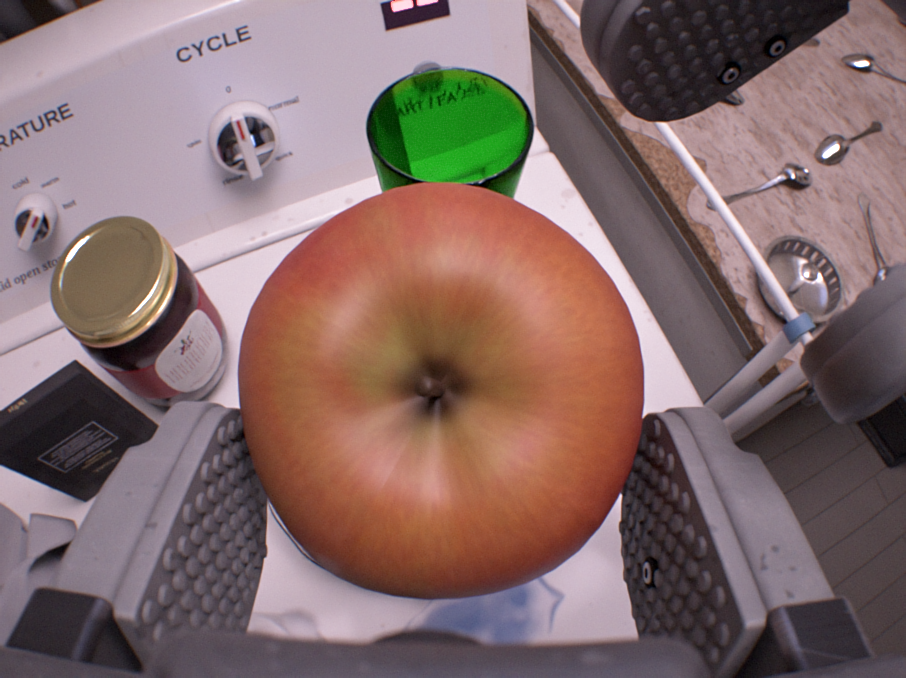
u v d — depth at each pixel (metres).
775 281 0.352
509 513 0.082
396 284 0.085
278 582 0.368
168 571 0.072
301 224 0.477
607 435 0.087
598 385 0.086
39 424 0.286
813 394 0.719
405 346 0.088
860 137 0.589
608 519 0.390
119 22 0.361
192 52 0.378
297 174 0.469
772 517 0.076
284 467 0.087
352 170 0.485
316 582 0.369
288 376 0.085
